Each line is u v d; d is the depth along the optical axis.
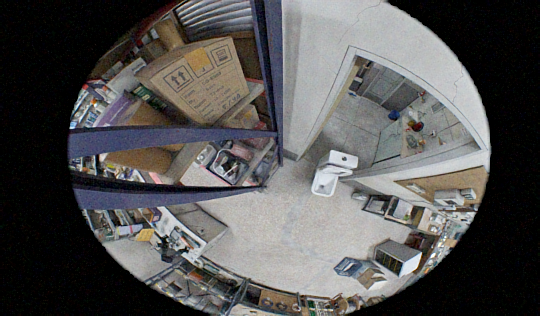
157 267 0.638
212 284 0.843
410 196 0.992
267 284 1.151
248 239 1.632
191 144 0.319
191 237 0.994
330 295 0.871
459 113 0.149
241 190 0.761
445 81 0.124
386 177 0.965
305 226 1.715
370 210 1.662
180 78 0.166
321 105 0.628
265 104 0.990
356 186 1.808
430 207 0.867
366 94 2.736
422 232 1.089
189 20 0.255
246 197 1.947
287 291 1.039
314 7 0.141
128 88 0.203
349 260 1.298
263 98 0.914
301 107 0.733
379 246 1.318
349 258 1.324
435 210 0.828
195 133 0.228
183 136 0.203
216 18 0.260
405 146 1.336
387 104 2.537
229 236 1.647
